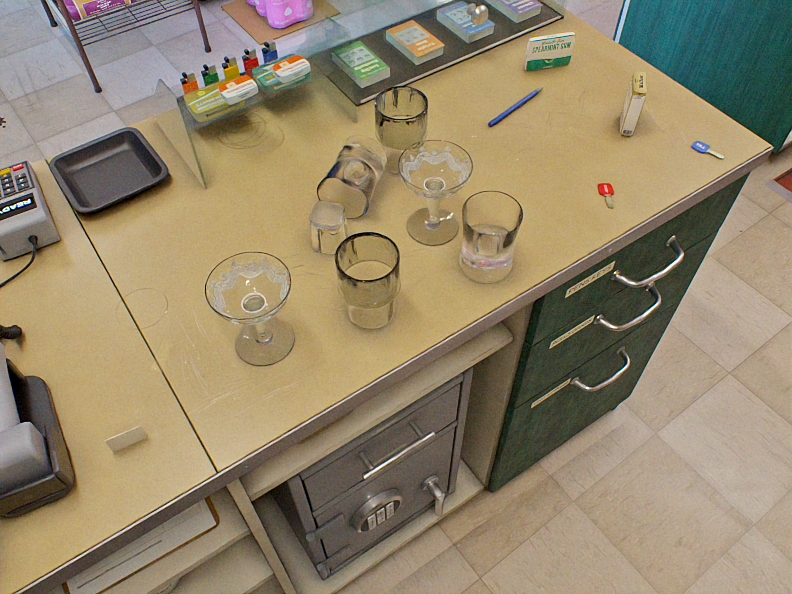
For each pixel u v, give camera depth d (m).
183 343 0.907
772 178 2.388
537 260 0.986
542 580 1.604
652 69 1.250
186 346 0.904
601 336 1.296
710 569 1.616
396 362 0.887
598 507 1.706
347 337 0.910
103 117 2.614
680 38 2.421
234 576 1.231
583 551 1.643
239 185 1.081
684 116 1.171
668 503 1.710
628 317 1.313
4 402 0.758
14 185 1.029
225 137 1.149
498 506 1.709
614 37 2.671
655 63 2.562
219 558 1.250
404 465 1.303
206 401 0.855
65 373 0.881
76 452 0.817
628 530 1.671
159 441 0.824
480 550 1.646
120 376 0.878
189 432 0.831
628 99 1.107
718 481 1.743
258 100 1.207
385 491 1.337
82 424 0.838
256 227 1.028
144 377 0.877
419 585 1.600
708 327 2.021
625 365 1.402
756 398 1.881
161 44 2.894
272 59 1.183
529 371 1.195
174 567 1.009
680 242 1.193
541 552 1.642
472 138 1.143
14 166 1.063
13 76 2.771
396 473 1.307
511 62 1.266
